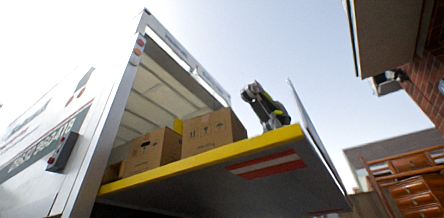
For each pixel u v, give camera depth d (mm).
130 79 1664
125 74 1637
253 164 816
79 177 1121
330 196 1335
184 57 2835
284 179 1003
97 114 1467
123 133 4841
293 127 661
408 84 2391
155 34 2502
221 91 3549
